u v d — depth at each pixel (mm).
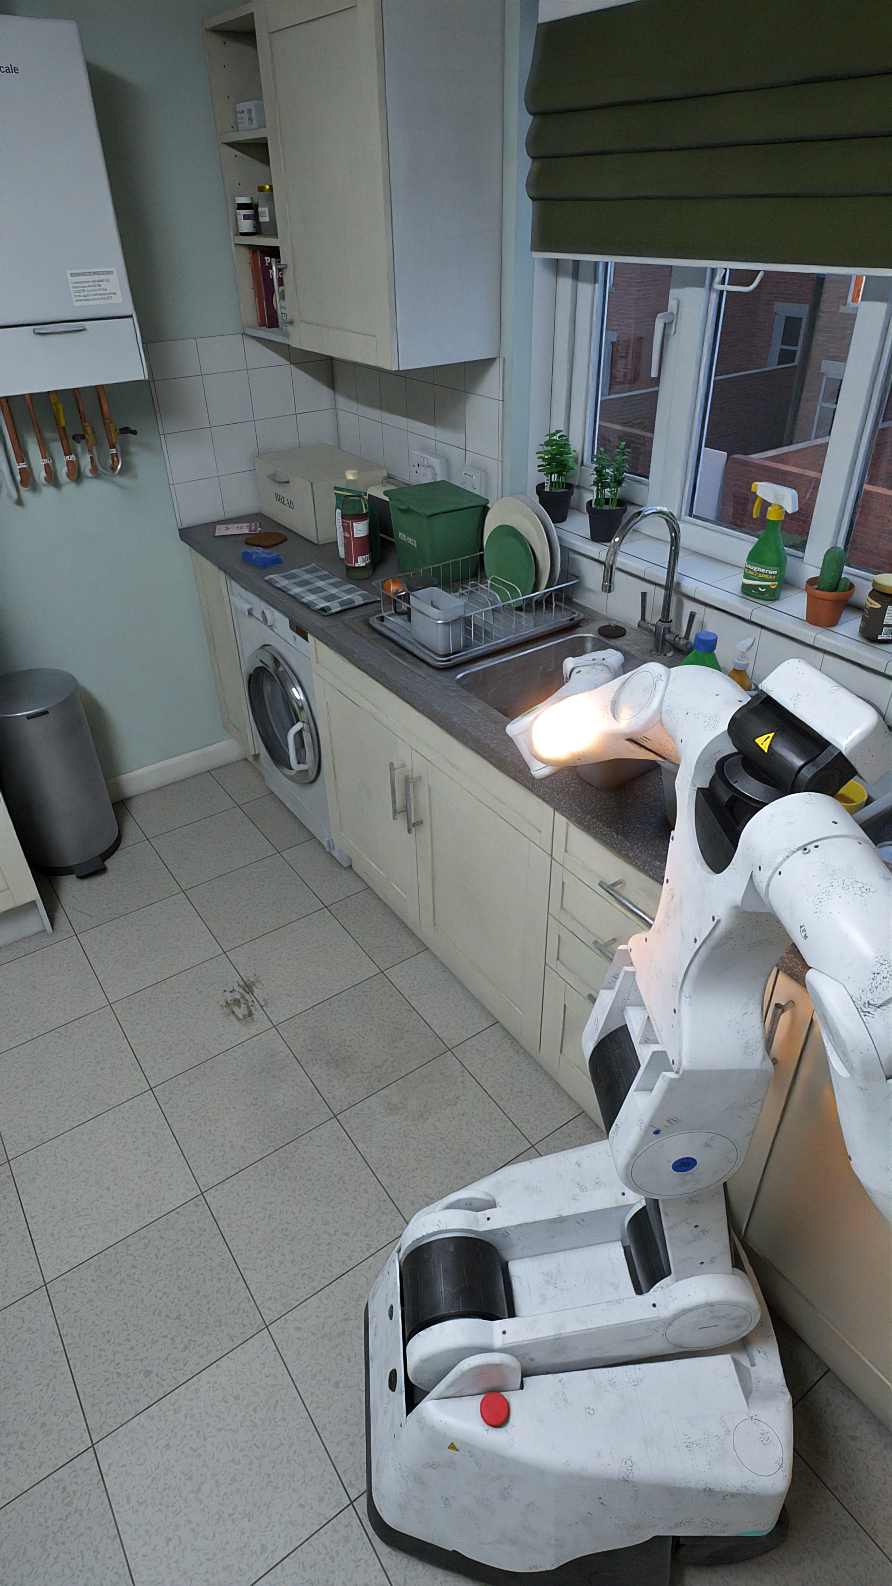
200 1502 1461
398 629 2146
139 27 2221
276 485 2775
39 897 2500
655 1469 1174
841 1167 1319
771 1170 1461
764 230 1564
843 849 712
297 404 2880
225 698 3157
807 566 1836
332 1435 1535
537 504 2073
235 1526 1434
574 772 1607
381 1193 1900
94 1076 2171
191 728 3212
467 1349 1226
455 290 2060
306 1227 1842
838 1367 1580
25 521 2583
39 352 2156
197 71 2330
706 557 2037
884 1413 1517
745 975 917
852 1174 1305
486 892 1976
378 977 2423
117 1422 1559
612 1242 1422
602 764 1525
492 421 2307
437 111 1855
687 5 1542
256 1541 1418
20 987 2422
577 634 2099
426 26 1769
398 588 2285
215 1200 1896
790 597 1830
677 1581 1367
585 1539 1231
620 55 1665
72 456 2515
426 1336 1244
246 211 2475
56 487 2589
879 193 1386
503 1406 1220
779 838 746
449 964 2423
